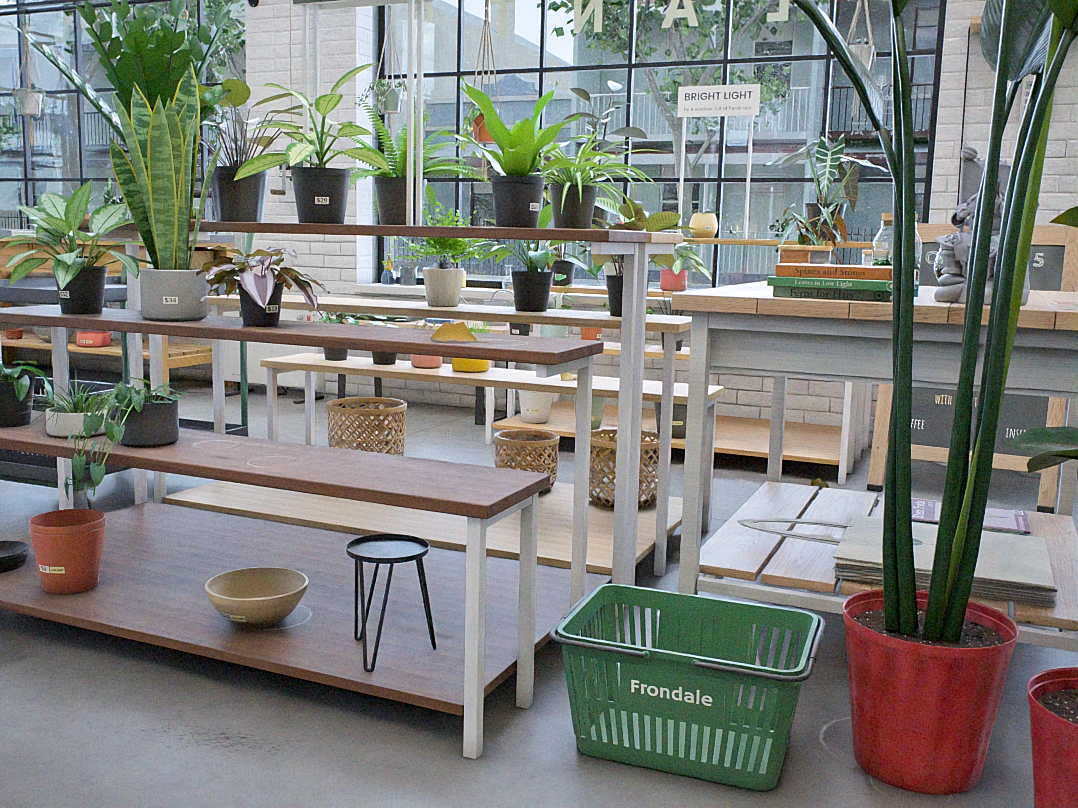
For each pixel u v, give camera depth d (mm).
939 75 4371
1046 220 4098
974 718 1614
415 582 2314
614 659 1665
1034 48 1592
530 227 2197
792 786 1656
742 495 3569
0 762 1668
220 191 2821
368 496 1720
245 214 2842
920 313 1831
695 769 1665
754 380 4654
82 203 2390
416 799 1589
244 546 2548
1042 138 1548
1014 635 1669
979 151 4162
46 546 2149
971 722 1614
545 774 1673
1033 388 1842
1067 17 1450
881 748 1665
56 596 2170
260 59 5499
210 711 1863
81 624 2053
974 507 1614
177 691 1941
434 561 2468
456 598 2219
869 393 4389
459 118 5298
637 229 2633
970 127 4164
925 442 3624
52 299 2801
